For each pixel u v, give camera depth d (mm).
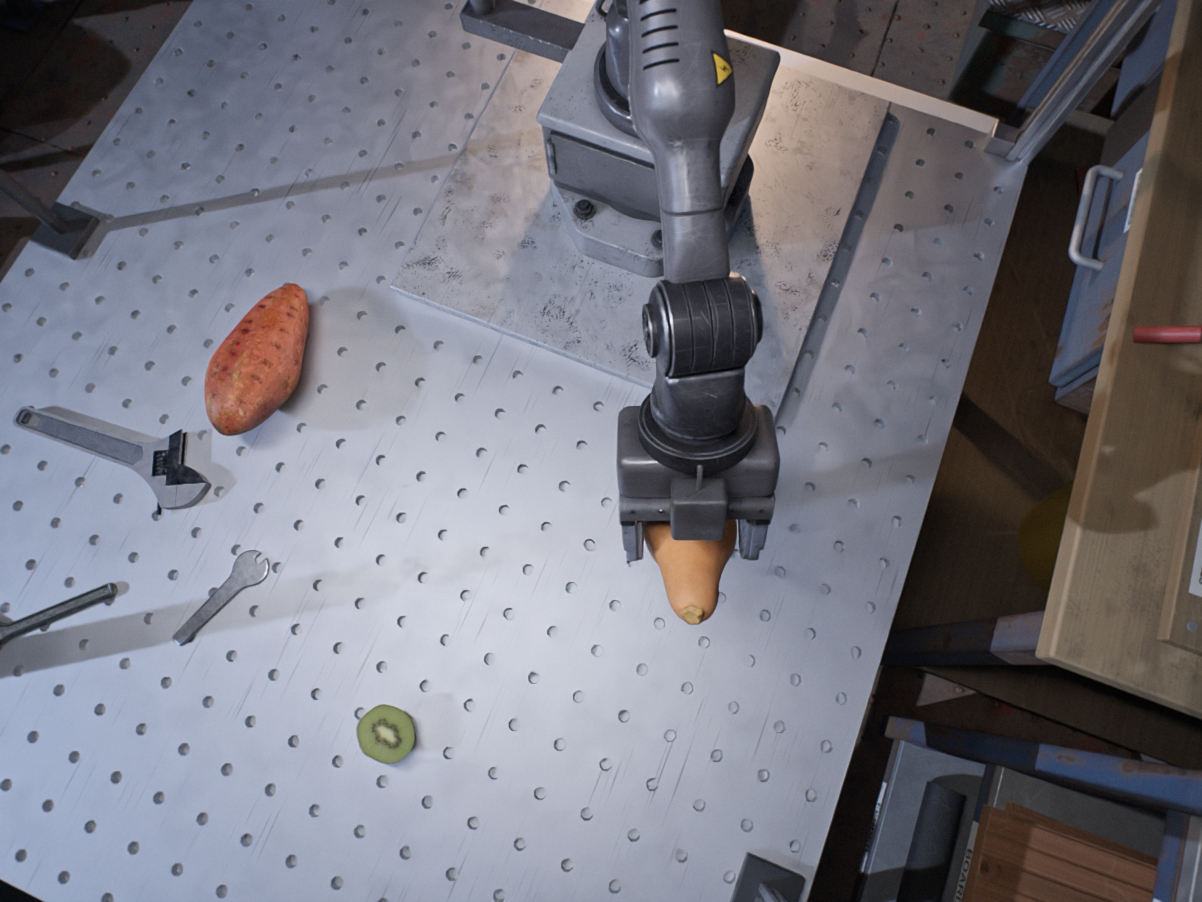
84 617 832
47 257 950
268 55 1031
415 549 851
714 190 375
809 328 921
